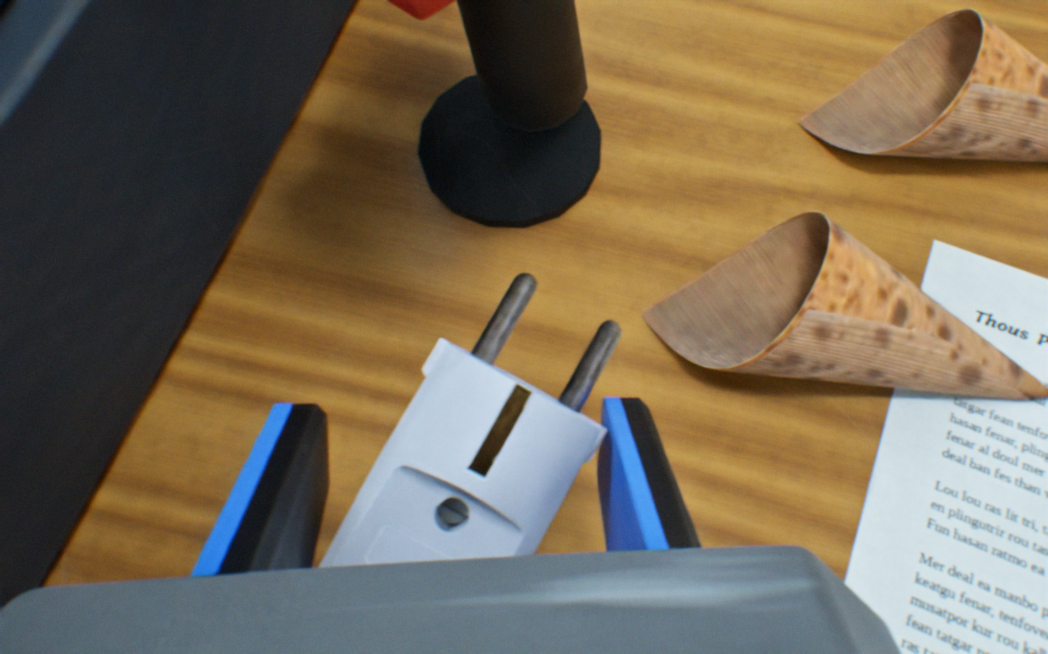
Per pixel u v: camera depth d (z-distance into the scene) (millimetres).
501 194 279
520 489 152
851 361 245
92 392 226
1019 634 240
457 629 101
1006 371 260
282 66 276
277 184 286
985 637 239
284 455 149
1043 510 255
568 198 284
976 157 293
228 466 247
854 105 312
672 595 108
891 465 257
